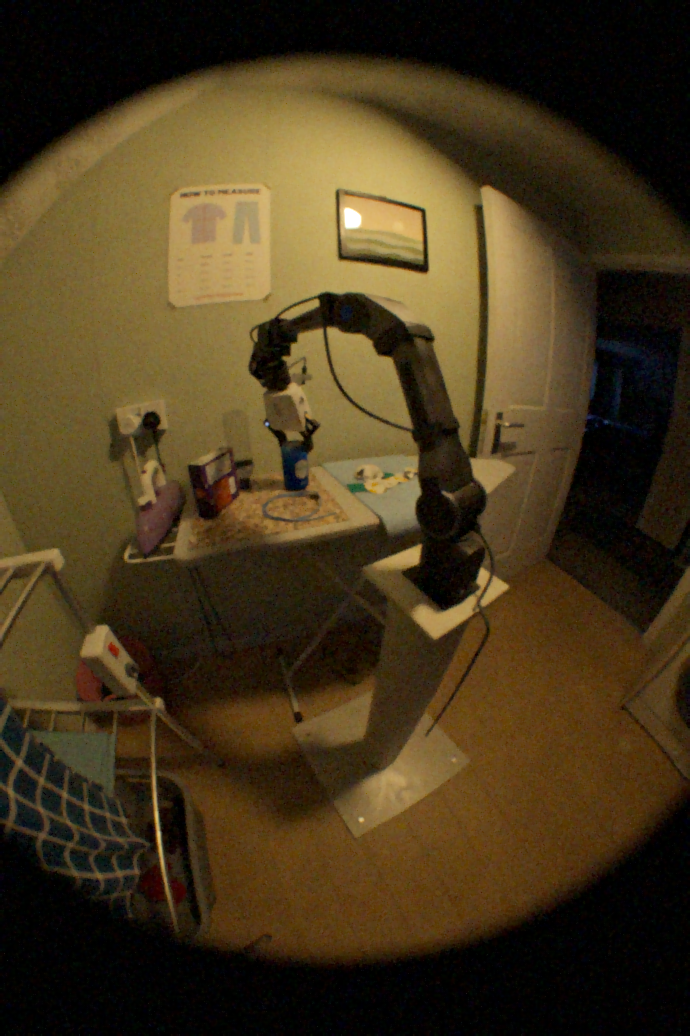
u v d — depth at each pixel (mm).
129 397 706
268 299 710
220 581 1093
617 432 4381
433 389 308
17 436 594
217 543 544
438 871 399
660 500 1570
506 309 801
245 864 444
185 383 750
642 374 4055
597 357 4684
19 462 629
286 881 402
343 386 909
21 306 425
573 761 610
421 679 438
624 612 1190
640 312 1251
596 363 4780
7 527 648
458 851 450
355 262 720
